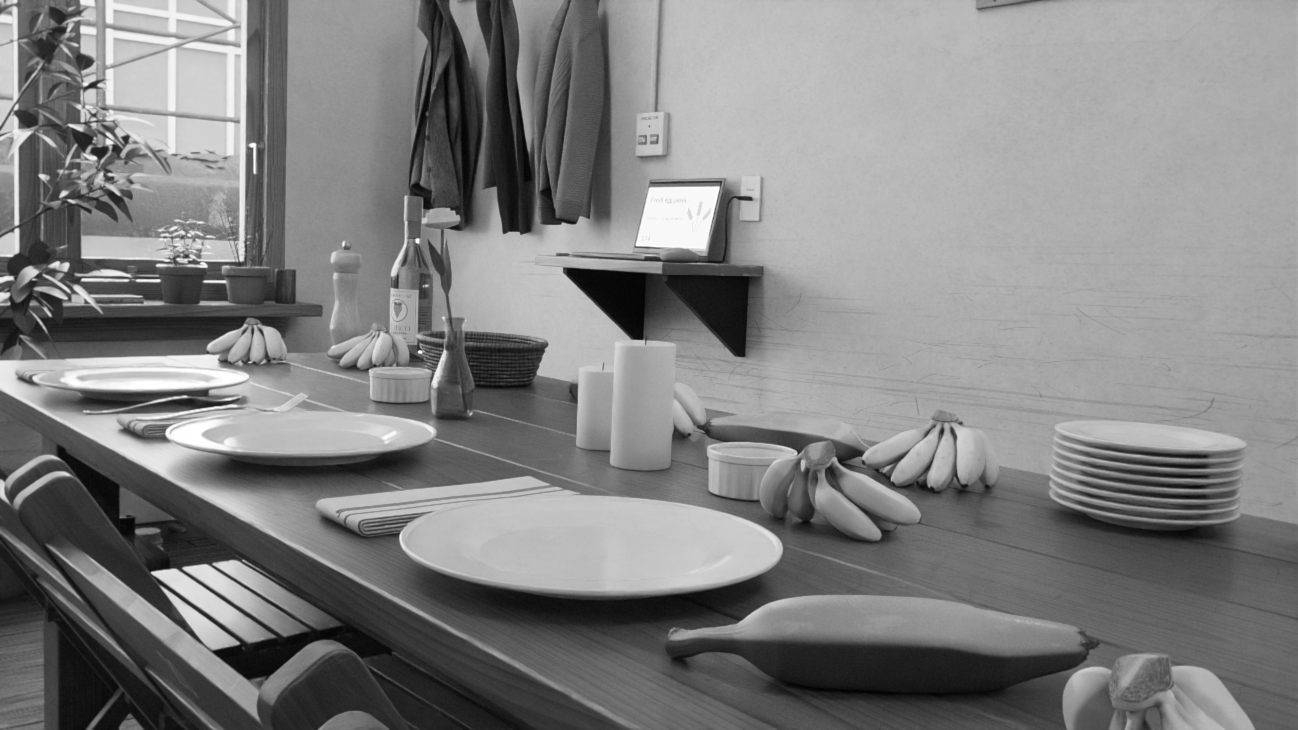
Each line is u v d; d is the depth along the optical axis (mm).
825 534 985
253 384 1780
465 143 4082
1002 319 2513
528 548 859
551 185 3474
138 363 1970
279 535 908
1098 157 2336
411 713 1367
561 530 916
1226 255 2151
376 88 4332
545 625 723
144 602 679
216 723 769
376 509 951
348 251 2107
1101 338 2342
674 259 2891
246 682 566
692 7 3227
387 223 4414
